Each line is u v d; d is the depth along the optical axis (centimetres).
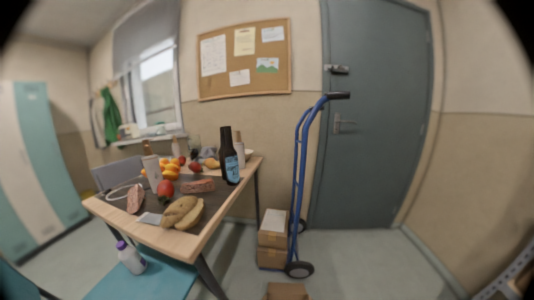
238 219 120.0
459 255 33.8
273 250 69.7
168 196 33.4
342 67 60.4
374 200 91.4
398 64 52.6
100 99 96.6
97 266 51.6
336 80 66.5
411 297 39.3
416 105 59.2
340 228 107.0
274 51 64.7
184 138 97.9
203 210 29.3
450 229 45.4
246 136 89.6
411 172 75.9
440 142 58.5
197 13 58.0
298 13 52.9
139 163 78.4
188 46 69.1
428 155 68.6
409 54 47.4
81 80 77.8
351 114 72.5
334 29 53.6
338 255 82.1
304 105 75.9
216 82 76.9
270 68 69.2
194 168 54.1
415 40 41.6
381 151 76.8
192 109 87.7
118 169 61.8
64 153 76.3
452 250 39.8
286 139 86.0
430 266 50.9
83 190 101.9
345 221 103.3
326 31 54.2
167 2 49.0
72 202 72.0
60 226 55.5
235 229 113.7
